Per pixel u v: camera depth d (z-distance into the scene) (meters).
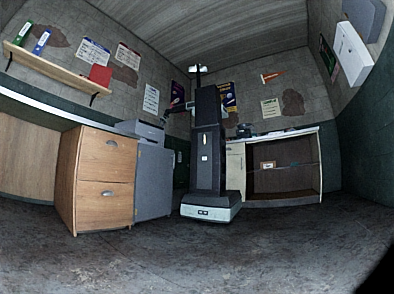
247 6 1.633
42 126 1.073
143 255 0.586
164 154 1.465
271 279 0.279
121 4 1.725
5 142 0.760
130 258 0.536
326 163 1.399
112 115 1.756
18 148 0.855
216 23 2.000
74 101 1.400
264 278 0.303
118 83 1.904
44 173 1.002
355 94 0.815
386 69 0.276
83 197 0.734
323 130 1.562
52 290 0.140
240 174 1.719
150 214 1.162
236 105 2.622
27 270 0.159
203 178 1.284
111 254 0.537
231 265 0.469
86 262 0.402
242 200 1.582
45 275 0.196
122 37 2.066
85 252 0.484
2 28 0.710
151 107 2.313
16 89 0.908
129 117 1.955
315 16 1.211
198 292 0.301
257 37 2.123
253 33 2.063
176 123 2.740
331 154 1.382
